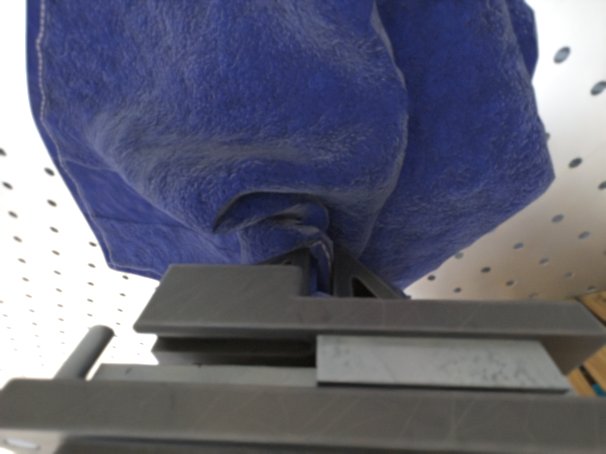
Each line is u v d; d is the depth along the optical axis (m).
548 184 0.103
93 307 0.243
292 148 0.094
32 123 0.143
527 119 0.089
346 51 0.077
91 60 0.119
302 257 0.092
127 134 0.115
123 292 0.227
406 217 0.124
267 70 0.094
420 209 0.119
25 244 0.199
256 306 0.052
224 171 0.083
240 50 0.094
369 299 0.053
